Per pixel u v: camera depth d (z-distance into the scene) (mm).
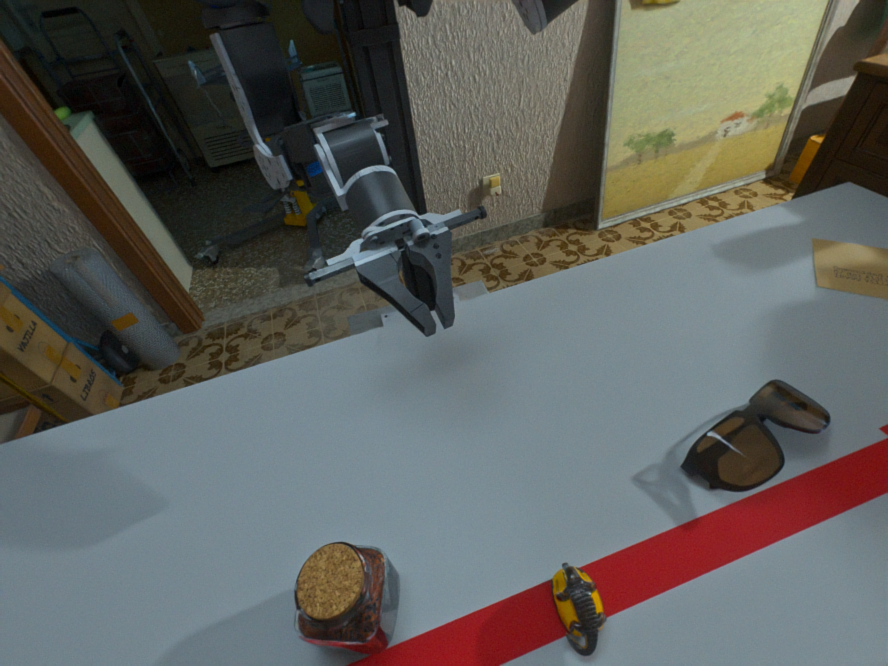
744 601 308
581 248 1918
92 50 2649
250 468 428
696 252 596
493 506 376
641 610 311
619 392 446
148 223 1817
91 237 1426
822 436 389
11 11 2433
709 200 2085
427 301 821
